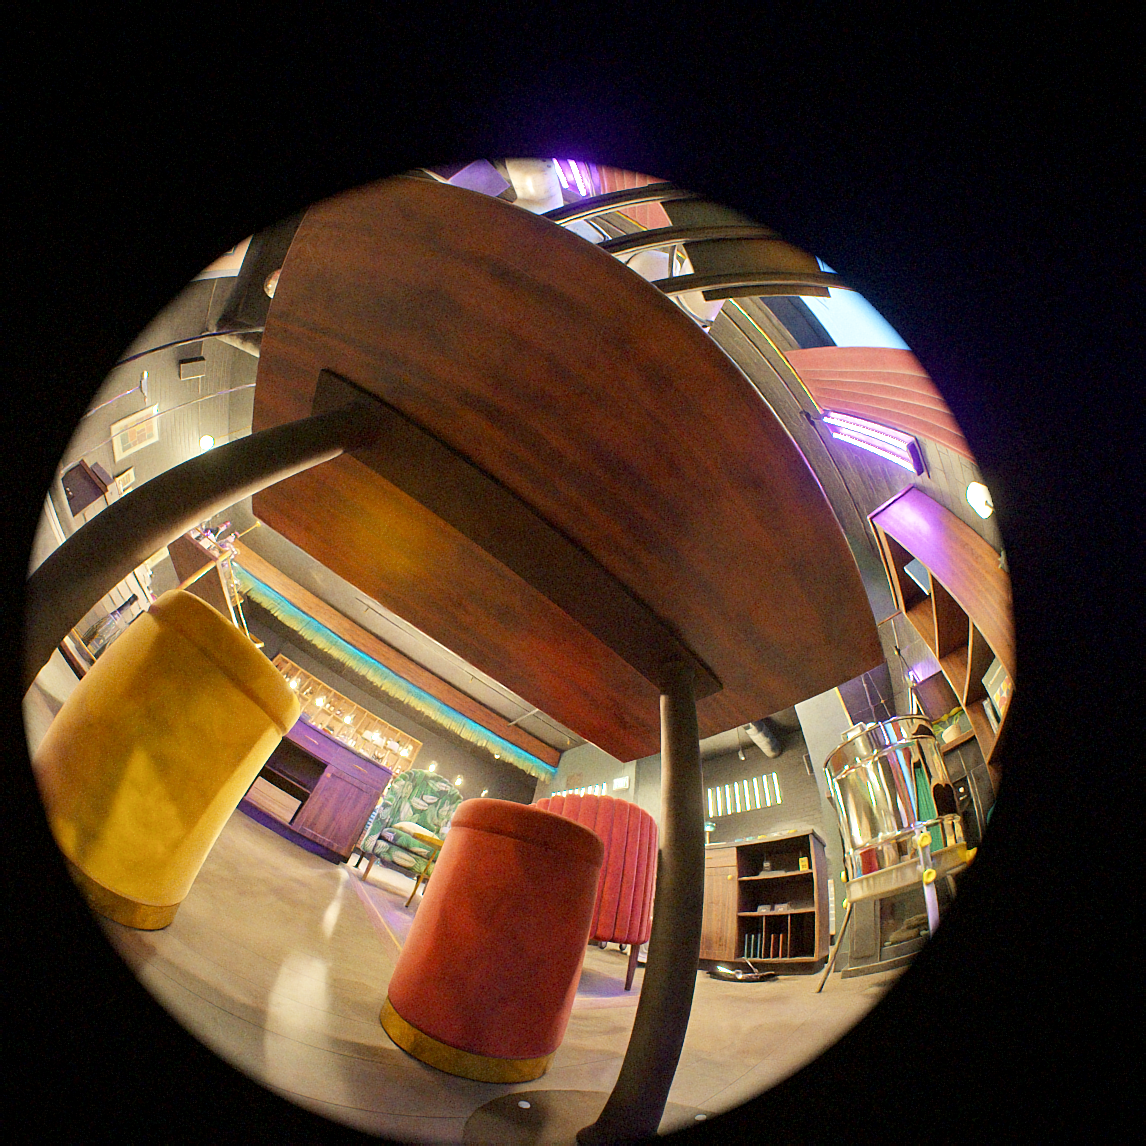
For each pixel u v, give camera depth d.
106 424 1.097
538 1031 0.275
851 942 0.658
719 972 1.178
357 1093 0.114
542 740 6.912
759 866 1.798
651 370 0.242
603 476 0.344
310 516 0.506
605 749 0.819
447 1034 0.251
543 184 0.171
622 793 4.784
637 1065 0.149
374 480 0.424
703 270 0.163
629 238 0.151
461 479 0.381
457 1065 0.219
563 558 0.429
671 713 0.447
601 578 0.435
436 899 0.421
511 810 0.490
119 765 0.184
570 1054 0.320
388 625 5.392
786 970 0.944
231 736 0.325
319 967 0.384
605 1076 0.243
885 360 0.322
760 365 1.335
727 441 0.267
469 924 0.368
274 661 6.466
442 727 7.974
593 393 0.277
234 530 4.604
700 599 0.423
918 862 0.381
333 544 0.545
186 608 0.298
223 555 0.849
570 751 6.822
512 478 0.377
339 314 0.240
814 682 0.452
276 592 4.932
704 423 0.263
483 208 0.132
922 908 0.485
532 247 0.168
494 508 0.401
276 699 0.396
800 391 1.162
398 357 0.283
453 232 0.159
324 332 0.259
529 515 0.395
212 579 0.911
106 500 0.867
